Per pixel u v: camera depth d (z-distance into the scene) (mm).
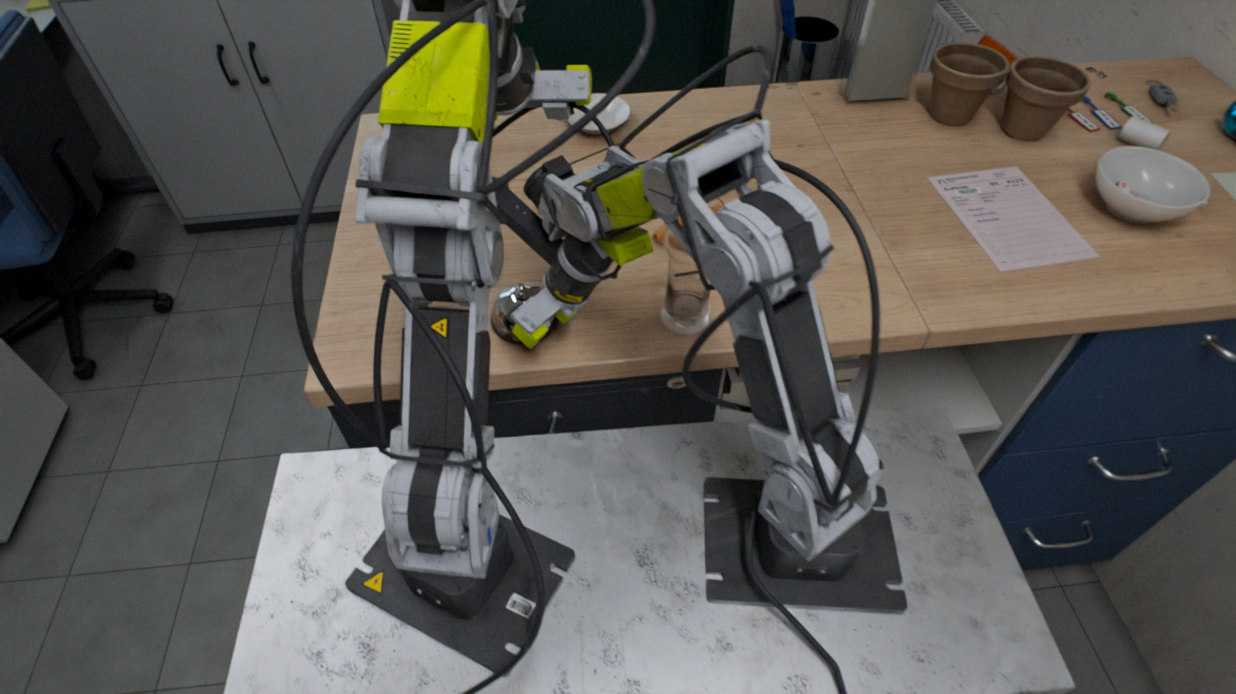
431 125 482
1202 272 926
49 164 1809
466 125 479
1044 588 1669
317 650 629
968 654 615
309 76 2165
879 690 598
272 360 2173
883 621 635
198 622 1658
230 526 1816
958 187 1049
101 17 1967
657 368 867
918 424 771
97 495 1881
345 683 610
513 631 628
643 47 453
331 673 616
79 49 2026
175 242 2541
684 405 952
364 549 690
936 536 687
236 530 1809
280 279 2405
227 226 2562
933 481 725
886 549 670
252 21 2022
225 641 1628
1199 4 1280
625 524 702
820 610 643
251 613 651
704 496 717
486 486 573
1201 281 916
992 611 639
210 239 2548
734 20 2583
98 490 1891
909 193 1043
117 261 2418
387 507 545
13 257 1826
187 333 2253
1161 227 985
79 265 2474
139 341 2235
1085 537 1396
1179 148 1105
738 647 624
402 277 514
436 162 479
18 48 1715
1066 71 1092
